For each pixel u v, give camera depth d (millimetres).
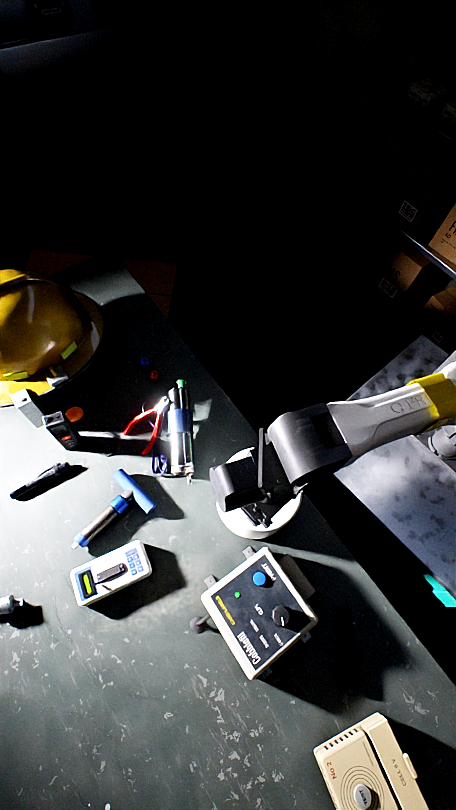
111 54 1742
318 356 1981
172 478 770
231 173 2686
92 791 549
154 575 685
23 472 759
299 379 1908
